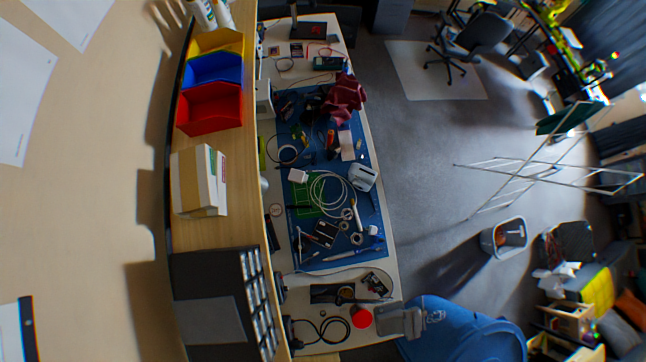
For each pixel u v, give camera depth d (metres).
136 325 0.290
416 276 1.626
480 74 2.193
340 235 0.826
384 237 0.829
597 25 1.509
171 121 0.515
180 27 0.604
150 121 0.473
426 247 1.687
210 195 0.400
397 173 1.834
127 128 0.381
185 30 0.644
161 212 0.486
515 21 2.440
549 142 1.992
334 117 0.882
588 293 1.153
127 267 0.321
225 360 0.277
